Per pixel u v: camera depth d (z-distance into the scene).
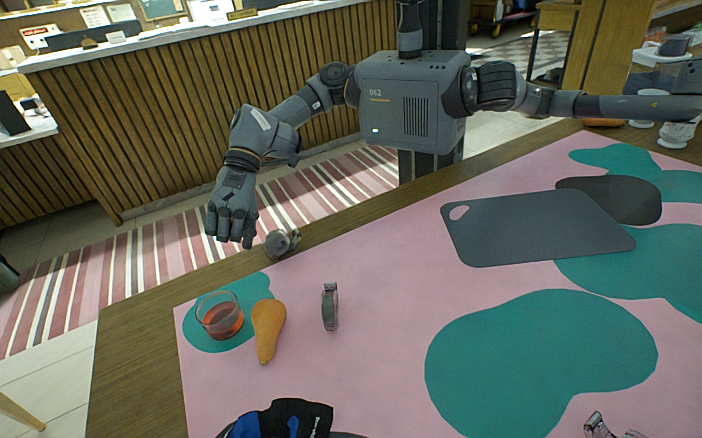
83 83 2.001
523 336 0.614
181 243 2.226
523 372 0.564
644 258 0.716
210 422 0.566
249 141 0.617
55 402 1.460
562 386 0.540
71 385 1.515
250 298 0.769
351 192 2.445
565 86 2.861
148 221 2.496
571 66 2.760
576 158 1.046
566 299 0.663
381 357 0.617
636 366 0.549
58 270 2.167
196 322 0.734
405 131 0.964
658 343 0.574
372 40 2.671
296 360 0.634
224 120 2.458
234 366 0.641
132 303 0.804
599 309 0.637
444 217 0.901
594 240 0.770
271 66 2.426
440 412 0.533
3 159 2.306
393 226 0.903
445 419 0.524
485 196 0.954
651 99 0.809
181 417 0.579
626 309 0.630
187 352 0.678
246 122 0.615
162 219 2.483
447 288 0.720
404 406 0.547
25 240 2.506
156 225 2.430
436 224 0.887
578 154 1.063
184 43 2.129
